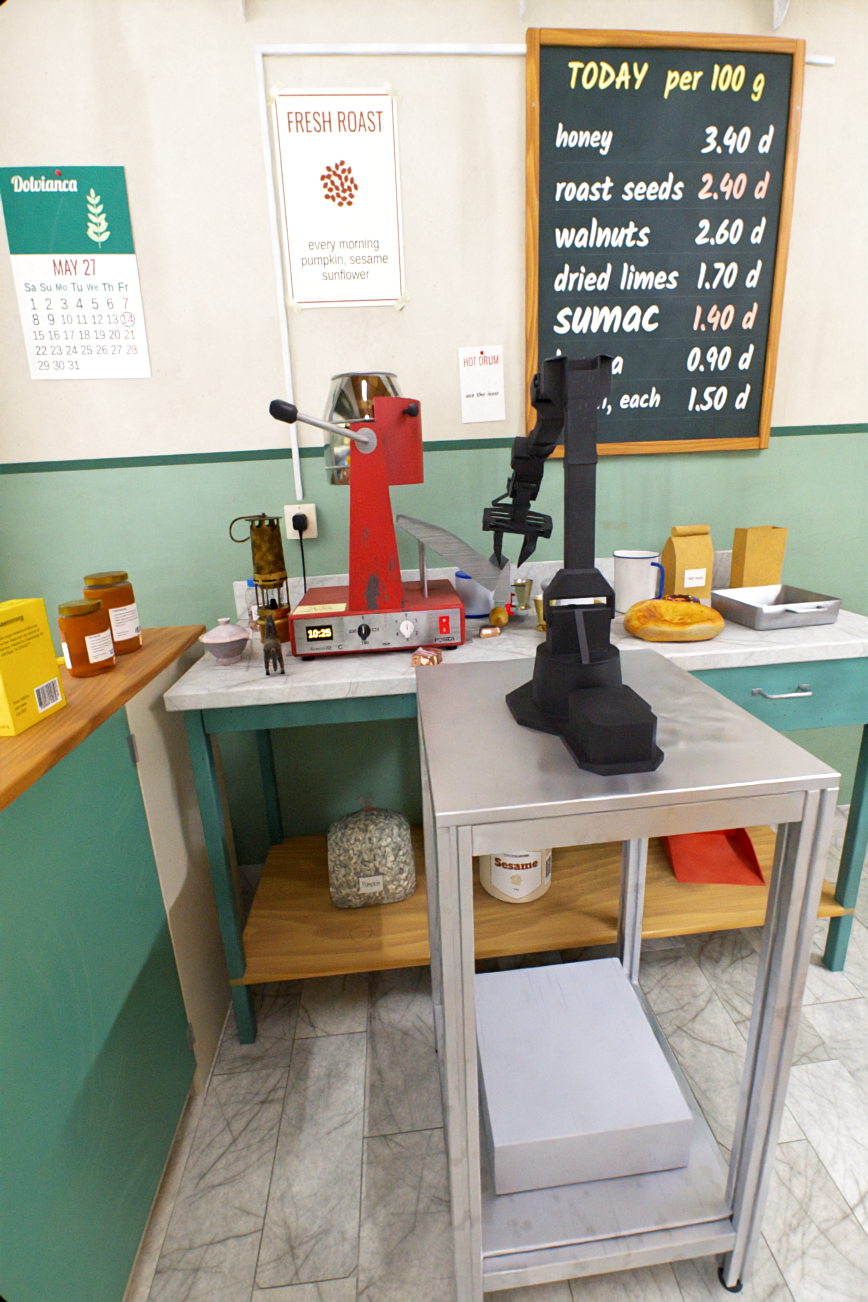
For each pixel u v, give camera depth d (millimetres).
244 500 1494
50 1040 714
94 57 1223
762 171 1390
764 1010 740
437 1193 1012
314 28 1248
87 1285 741
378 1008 1373
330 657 1198
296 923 1395
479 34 1278
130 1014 917
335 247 1359
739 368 1507
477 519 1562
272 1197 1016
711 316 1467
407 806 1771
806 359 1529
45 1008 708
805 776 625
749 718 772
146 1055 961
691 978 1410
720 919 1340
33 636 821
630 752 652
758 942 1504
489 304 1425
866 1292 828
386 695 1113
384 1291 890
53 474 1435
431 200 1355
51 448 1419
